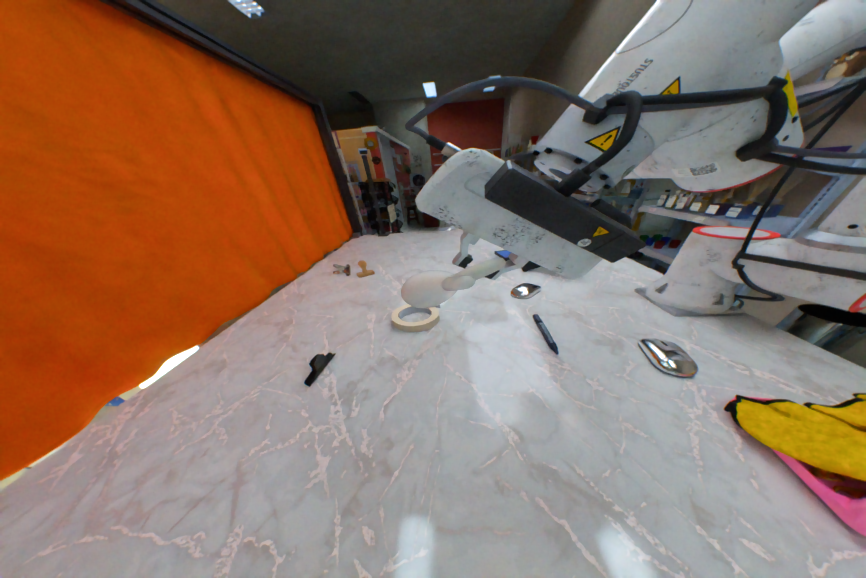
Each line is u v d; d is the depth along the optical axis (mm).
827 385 367
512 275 821
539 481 280
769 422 292
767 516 240
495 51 4226
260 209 797
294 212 962
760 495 255
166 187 522
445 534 244
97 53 437
